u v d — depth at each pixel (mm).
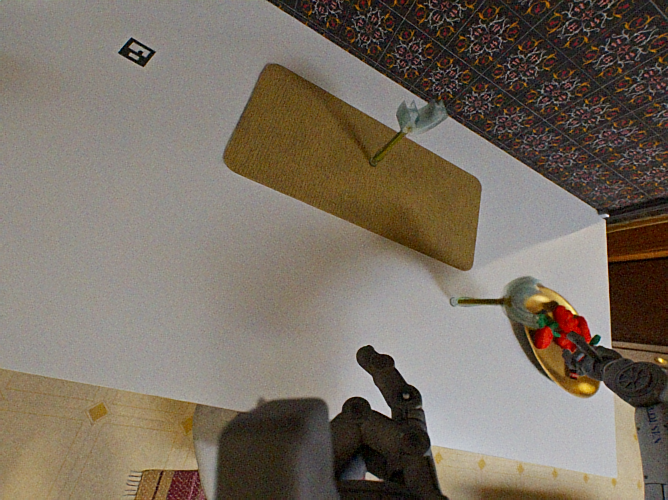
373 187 520
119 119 384
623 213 770
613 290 1367
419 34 501
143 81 406
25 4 369
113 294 342
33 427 831
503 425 528
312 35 543
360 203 502
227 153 428
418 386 476
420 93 613
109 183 364
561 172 715
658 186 672
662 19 395
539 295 627
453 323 532
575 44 451
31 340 307
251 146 445
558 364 619
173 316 362
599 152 628
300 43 528
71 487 836
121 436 902
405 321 492
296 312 423
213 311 380
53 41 373
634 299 1284
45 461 826
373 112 562
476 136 672
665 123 529
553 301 638
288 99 488
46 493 814
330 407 414
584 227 771
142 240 366
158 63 419
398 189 542
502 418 531
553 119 584
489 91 565
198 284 380
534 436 552
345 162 507
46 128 350
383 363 128
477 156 658
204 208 403
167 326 357
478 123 645
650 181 665
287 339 410
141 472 900
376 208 513
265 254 423
